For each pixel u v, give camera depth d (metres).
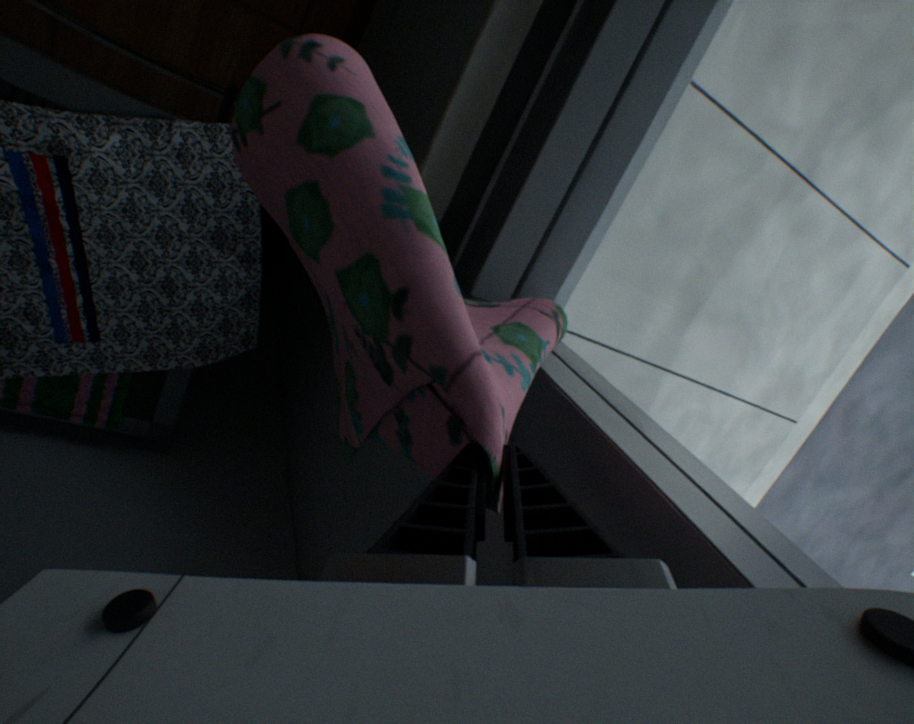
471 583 0.086
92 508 0.476
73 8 1.017
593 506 0.266
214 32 1.095
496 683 0.057
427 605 0.068
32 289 0.446
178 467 0.576
